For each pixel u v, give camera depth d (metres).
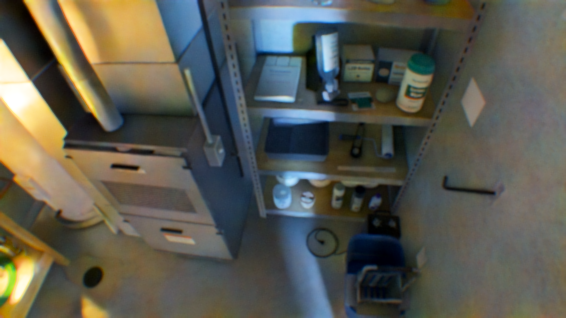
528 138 0.661
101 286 1.667
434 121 1.161
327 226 1.906
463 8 0.886
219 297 1.633
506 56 0.763
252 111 1.246
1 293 1.380
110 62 0.958
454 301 0.958
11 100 0.997
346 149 1.632
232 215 1.620
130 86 1.018
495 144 0.809
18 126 1.313
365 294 1.617
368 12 0.870
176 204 1.269
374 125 1.747
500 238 0.743
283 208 1.888
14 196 1.792
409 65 1.069
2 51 0.816
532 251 0.609
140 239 1.872
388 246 1.582
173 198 1.230
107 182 1.198
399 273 1.472
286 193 1.820
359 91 1.284
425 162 1.397
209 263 1.765
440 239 1.143
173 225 1.442
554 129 0.571
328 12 0.887
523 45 0.684
